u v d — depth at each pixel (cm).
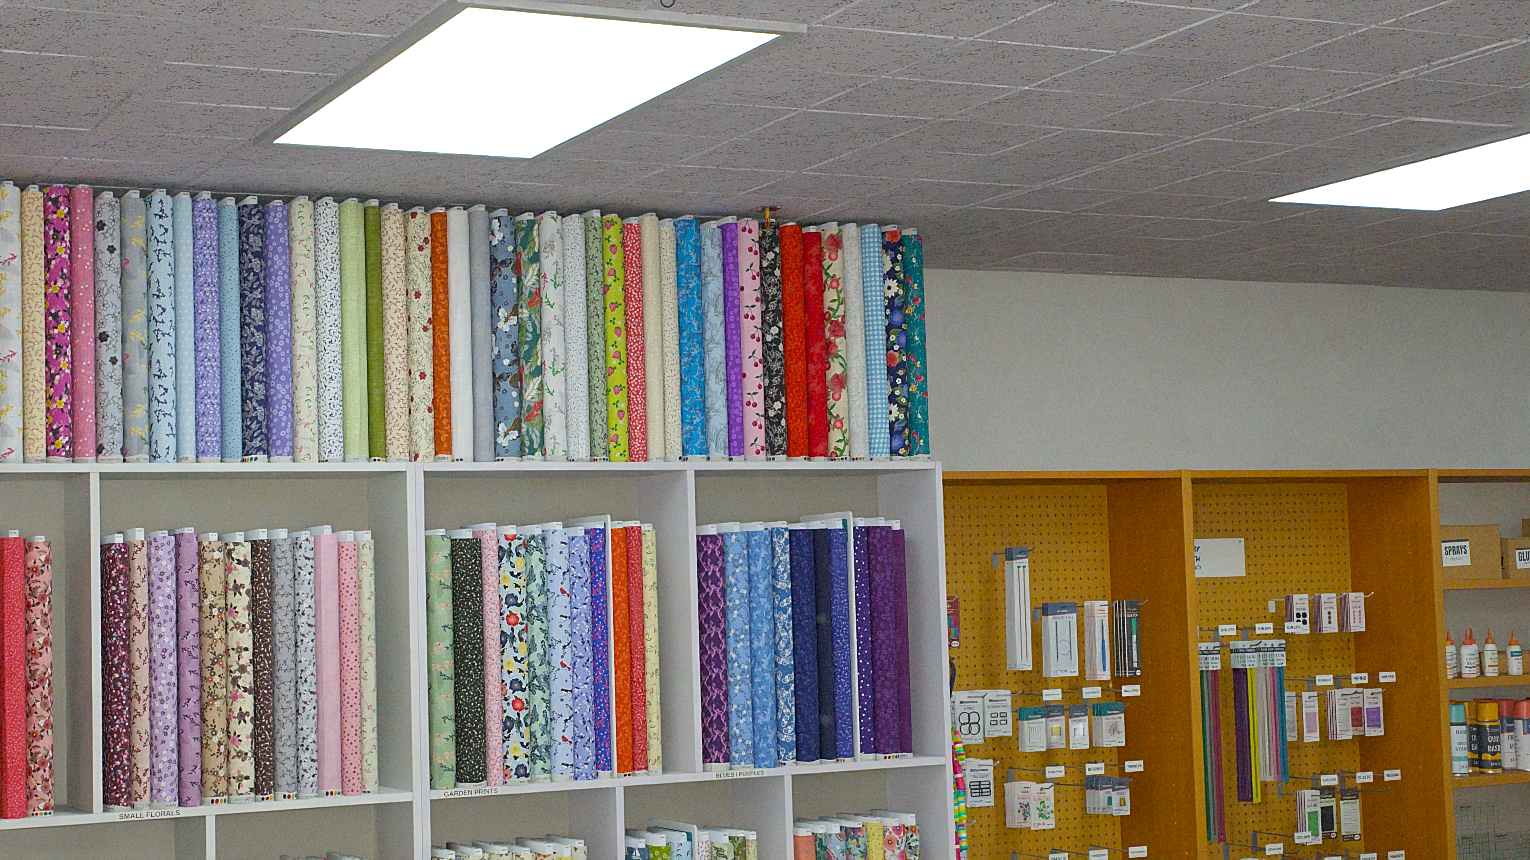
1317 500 705.7
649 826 572.8
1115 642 660.8
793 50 401.2
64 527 519.3
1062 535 664.7
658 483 569.7
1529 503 748.6
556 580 538.9
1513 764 702.7
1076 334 700.4
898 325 583.4
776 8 372.0
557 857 535.4
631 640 547.2
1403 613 688.9
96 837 518.1
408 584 523.3
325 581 515.2
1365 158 522.4
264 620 508.1
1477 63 428.2
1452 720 683.9
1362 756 704.4
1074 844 658.9
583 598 541.6
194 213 510.2
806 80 425.3
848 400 578.7
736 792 583.6
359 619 522.0
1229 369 724.4
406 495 524.8
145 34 377.1
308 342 516.9
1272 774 679.9
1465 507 736.8
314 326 518.7
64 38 378.5
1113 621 669.3
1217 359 722.6
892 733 573.0
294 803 508.3
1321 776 671.1
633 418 551.1
